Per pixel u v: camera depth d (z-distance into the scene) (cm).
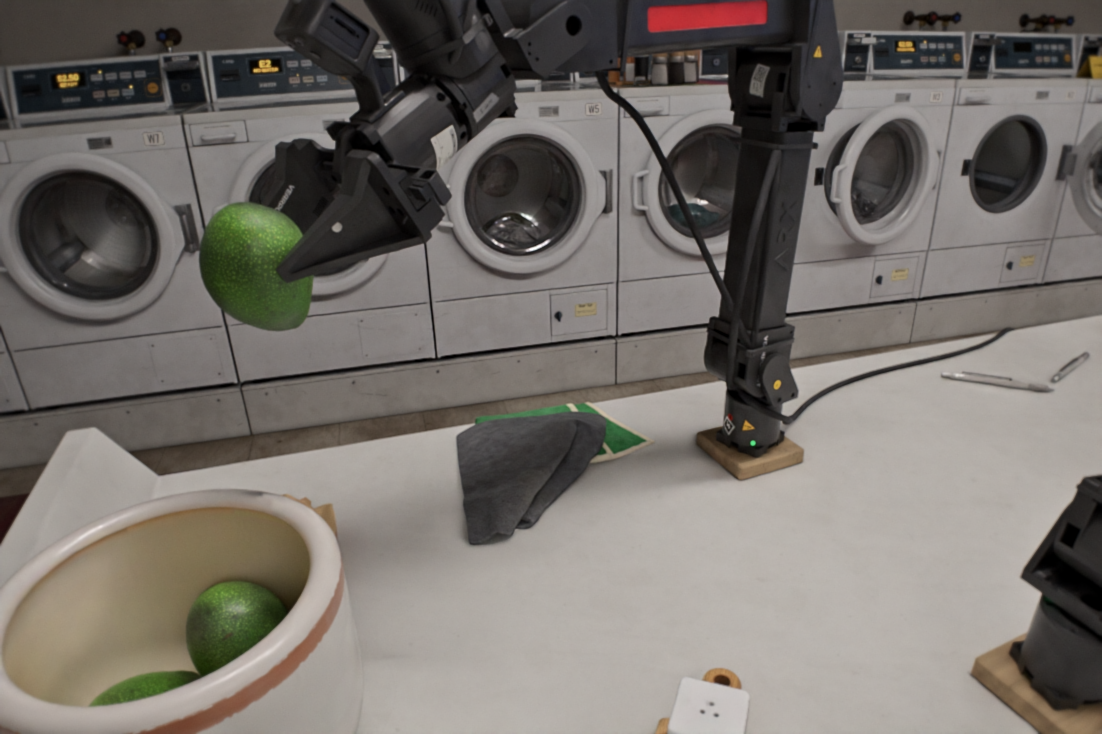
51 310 224.1
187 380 244.6
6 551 54.5
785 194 65.0
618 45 50.7
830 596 59.4
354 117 45.0
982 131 282.8
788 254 68.0
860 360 101.7
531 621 58.1
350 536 68.7
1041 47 338.6
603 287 269.5
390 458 81.5
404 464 80.2
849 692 50.5
